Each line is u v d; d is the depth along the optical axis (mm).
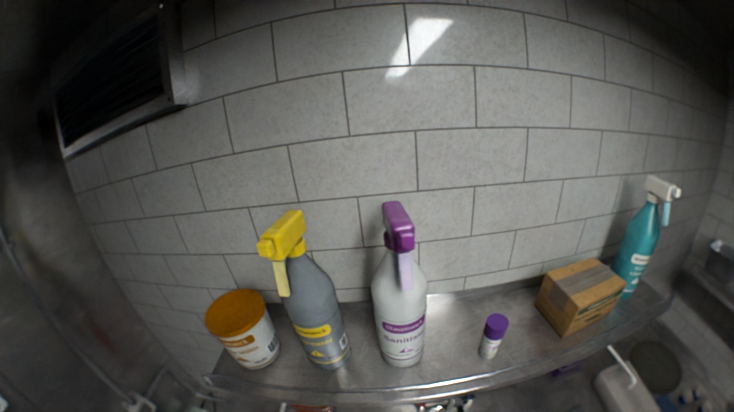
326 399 314
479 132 362
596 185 396
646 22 238
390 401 306
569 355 304
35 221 251
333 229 428
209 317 341
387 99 343
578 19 269
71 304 324
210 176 386
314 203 408
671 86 287
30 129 222
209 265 466
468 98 341
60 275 310
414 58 318
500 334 316
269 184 394
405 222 249
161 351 620
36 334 182
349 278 473
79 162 356
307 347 343
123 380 408
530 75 320
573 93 326
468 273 473
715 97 262
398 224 246
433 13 289
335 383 344
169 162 372
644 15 232
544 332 370
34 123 232
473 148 372
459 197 406
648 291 352
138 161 367
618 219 432
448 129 361
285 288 267
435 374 343
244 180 390
